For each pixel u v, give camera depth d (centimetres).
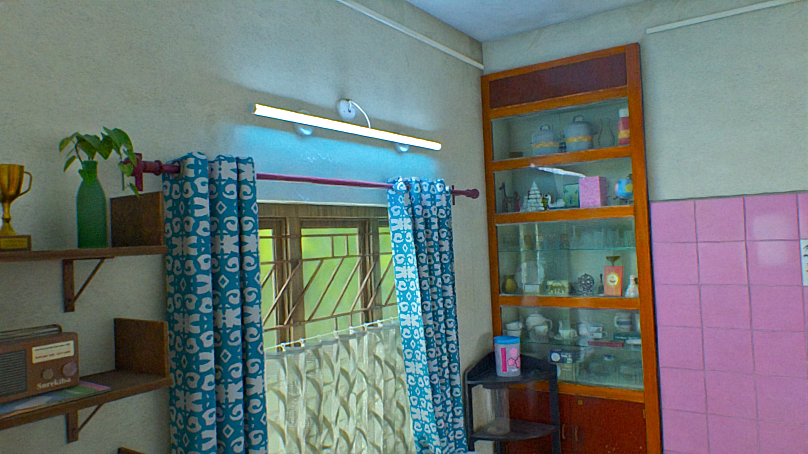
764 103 259.3
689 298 274.1
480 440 311.1
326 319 229.1
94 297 145.3
